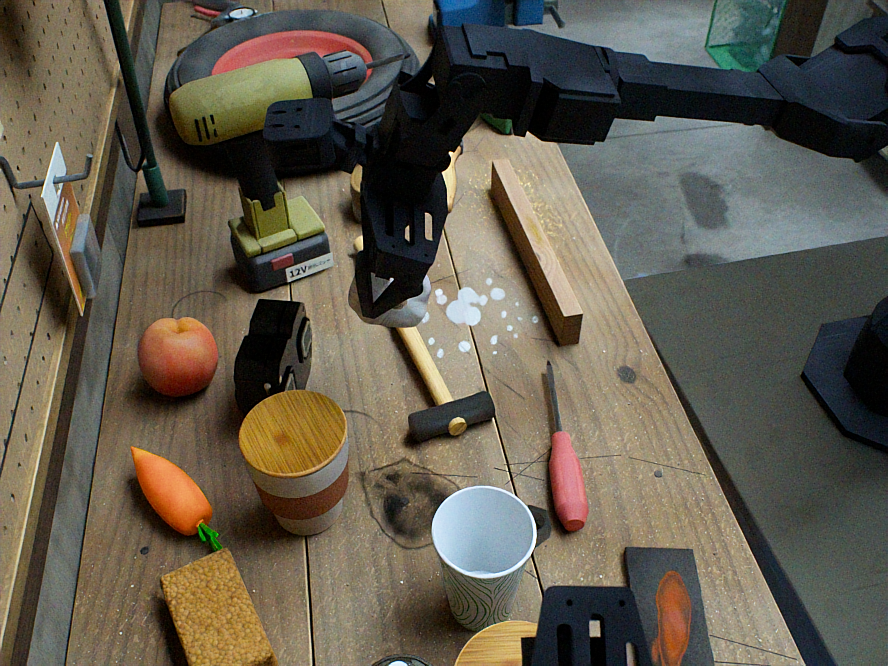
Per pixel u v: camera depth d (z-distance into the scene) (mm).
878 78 601
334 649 686
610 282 990
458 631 695
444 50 539
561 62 546
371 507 780
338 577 731
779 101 592
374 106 1130
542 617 376
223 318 959
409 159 569
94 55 891
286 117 579
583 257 1022
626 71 567
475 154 1181
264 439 694
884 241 1079
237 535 761
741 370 929
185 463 818
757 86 601
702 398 902
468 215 1084
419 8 1508
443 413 820
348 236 1059
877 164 2628
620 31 3281
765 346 953
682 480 794
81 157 797
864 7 2512
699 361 939
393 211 625
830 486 821
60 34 778
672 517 766
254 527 767
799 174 2598
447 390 849
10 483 546
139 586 728
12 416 565
